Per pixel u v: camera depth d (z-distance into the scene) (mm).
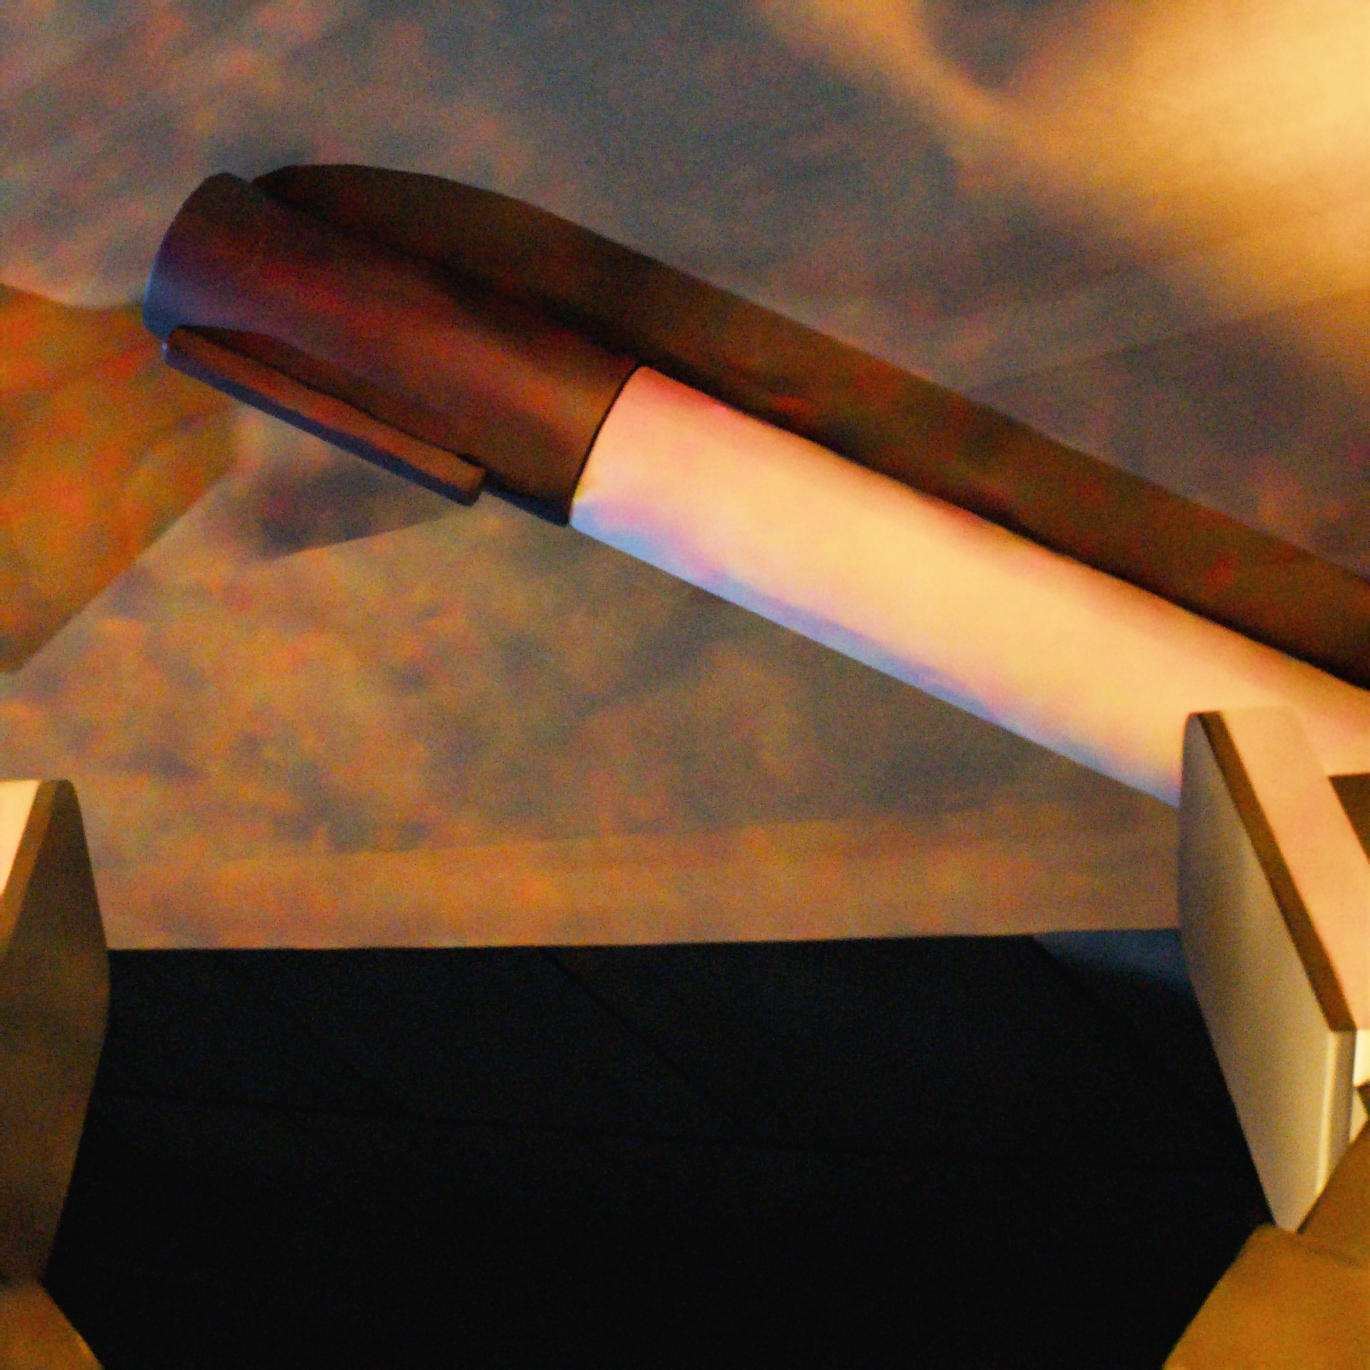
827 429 234
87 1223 3909
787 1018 2218
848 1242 2565
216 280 238
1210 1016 167
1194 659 215
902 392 224
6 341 301
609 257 231
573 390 229
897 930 301
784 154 209
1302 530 211
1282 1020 146
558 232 232
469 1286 3115
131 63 246
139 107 251
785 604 225
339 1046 2880
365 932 388
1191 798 170
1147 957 1827
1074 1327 2385
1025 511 228
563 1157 2793
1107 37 182
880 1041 2160
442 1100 2846
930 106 196
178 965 2953
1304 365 196
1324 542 210
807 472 226
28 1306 119
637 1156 2674
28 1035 160
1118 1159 2108
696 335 233
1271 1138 150
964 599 219
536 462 230
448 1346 3054
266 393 236
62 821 174
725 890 315
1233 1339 108
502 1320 3019
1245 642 219
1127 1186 2138
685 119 212
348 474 284
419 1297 3172
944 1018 2067
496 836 337
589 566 273
